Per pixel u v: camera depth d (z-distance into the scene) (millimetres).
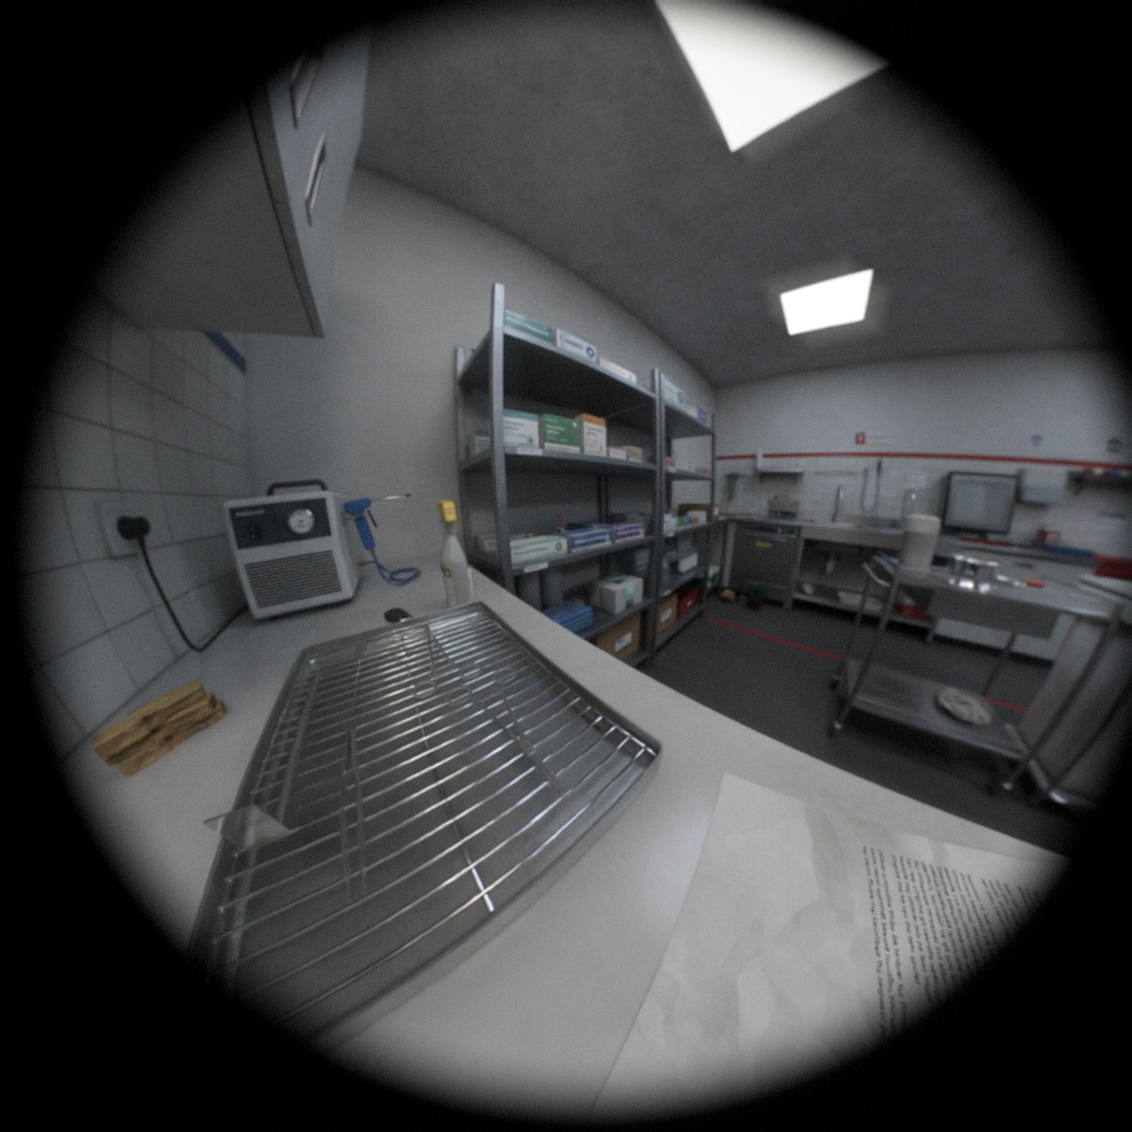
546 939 64
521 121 350
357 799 101
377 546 791
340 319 540
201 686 127
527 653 302
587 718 219
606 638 1249
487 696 216
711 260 962
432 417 848
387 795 126
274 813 75
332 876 68
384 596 517
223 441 347
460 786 145
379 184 427
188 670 174
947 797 391
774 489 2494
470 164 470
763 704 1104
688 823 121
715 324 1542
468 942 52
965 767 440
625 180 581
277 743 123
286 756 129
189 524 249
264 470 500
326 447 620
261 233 105
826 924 50
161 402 167
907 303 796
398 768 149
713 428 1743
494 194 611
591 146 449
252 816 55
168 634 177
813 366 1846
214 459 319
